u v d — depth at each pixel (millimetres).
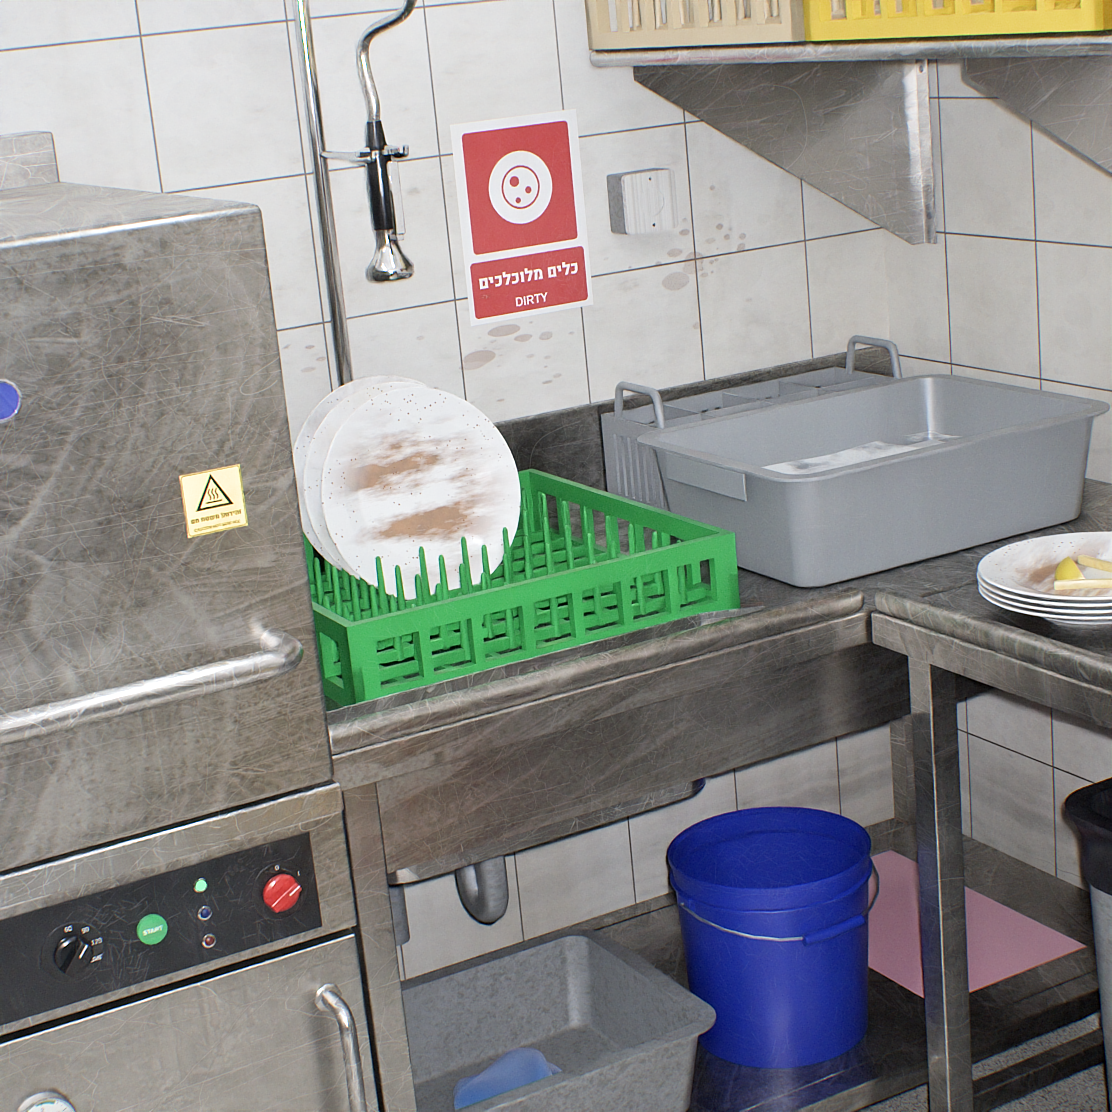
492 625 2438
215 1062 2085
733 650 2360
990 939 2973
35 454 1880
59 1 2564
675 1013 2625
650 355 3080
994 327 3064
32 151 2489
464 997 2752
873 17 2488
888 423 2962
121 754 1975
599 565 2370
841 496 2519
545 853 3155
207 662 2000
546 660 2341
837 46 2416
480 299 2926
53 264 1856
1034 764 3195
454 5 2823
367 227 2822
